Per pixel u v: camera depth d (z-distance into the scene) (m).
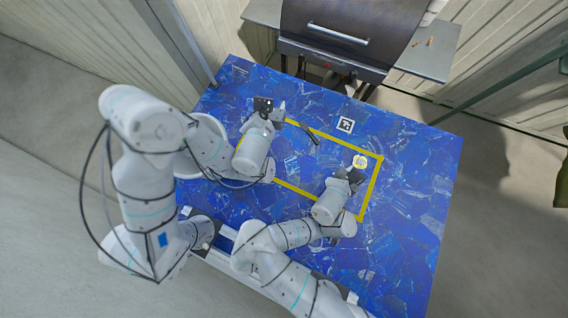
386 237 0.872
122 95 0.325
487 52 1.310
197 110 1.101
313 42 1.055
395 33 0.878
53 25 1.281
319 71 2.019
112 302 0.716
